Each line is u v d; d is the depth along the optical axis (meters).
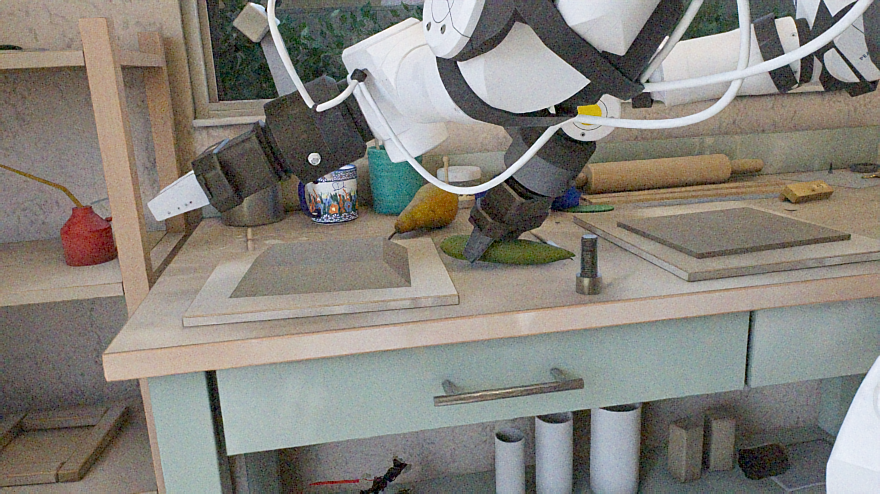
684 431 1.422
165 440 0.735
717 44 0.694
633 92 0.444
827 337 0.850
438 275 0.830
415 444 1.542
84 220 1.072
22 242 1.260
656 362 0.816
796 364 0.852
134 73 1.255
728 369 0.836
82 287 0.972
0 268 1.086
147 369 0.682
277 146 0.651
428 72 0.504
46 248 1.205
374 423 0.772
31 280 1.010
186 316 0.729
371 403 0.765
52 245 1.225
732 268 0.810
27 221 1.286
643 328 0.802
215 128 1.303
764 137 1.461
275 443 0.757
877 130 1.504
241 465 1.482
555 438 1.371
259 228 1.192
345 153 0.659
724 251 0.856
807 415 1.711
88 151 1.274
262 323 0.734
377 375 0.758
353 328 0.710
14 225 1.284
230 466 1.478
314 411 0.756
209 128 1.301
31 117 1.244
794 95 1.492
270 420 0.750
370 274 0.802
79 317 1.346
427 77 0.507
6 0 1.192
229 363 0.695
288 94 0.657
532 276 0.853
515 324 0.739
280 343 0.699
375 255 0.838
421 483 1.497
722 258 0.846
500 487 1.378
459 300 0.763
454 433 1.553
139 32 1.190
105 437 1.196
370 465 1.536
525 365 0.787
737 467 1.501
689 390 0.834
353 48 0.626
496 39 0.383
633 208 1.213
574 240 1.015
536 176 0.785
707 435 1.492
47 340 1.346
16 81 1.225
